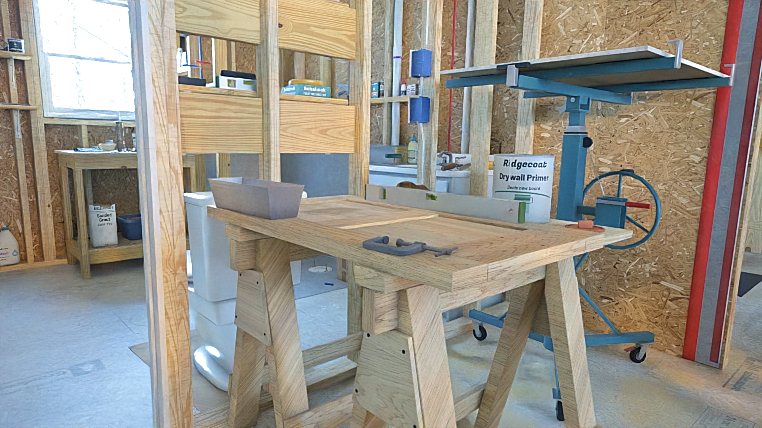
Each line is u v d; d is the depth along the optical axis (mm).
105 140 3916
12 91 3374
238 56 4562
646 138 2293
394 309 947
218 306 1726
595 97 1995
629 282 2412
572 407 1313
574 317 1337
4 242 3465
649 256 2332
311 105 1774
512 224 1242
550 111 2634
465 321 2576
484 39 2384
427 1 2089
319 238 1045
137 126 1389
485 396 1530
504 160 1356
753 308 3007
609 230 1275
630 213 2378
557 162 2632
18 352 2198
